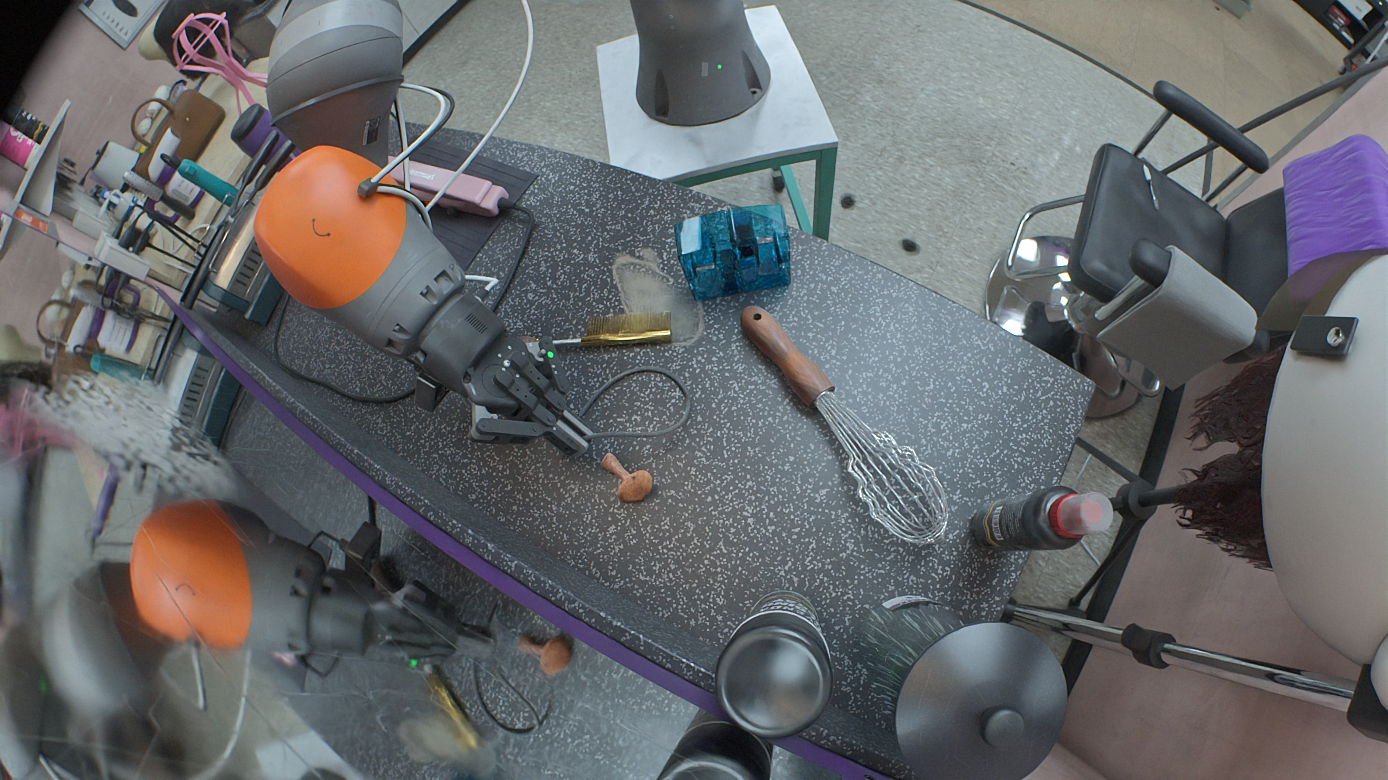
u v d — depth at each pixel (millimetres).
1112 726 1001
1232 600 814
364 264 295
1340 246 532
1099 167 928
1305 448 296
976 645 274
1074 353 1358
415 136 559
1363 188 465
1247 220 815
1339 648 310
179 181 443
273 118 222
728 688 280
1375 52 1337
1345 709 286
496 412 418
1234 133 722
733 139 755
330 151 250
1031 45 1485
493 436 403
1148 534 1214
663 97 722
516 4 1520
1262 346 690
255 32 746
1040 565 1354
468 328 371
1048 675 273
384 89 281
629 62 771
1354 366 242
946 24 1488
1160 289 710
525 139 1451
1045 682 272
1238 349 710
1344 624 279
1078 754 1064
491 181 549
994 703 266
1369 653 259
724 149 753
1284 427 322
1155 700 909
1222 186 874
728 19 584
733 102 731
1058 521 349
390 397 526
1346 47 1611
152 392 171
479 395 393
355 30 212
